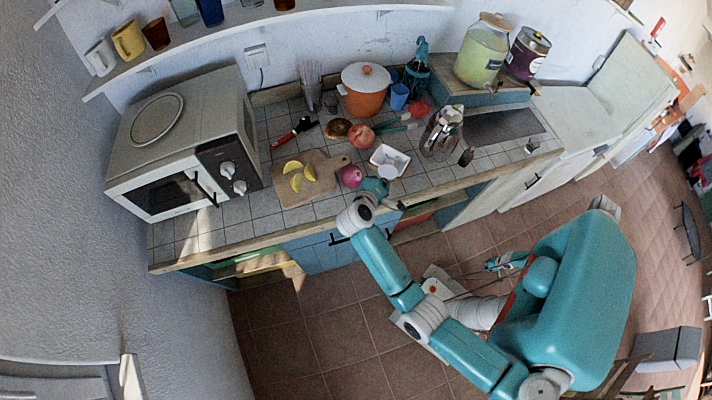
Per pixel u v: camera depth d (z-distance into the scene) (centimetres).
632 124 118.4
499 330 51.9
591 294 34.9
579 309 33.8
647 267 166.1
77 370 24.7
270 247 108.1
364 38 84.6
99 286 42.2
